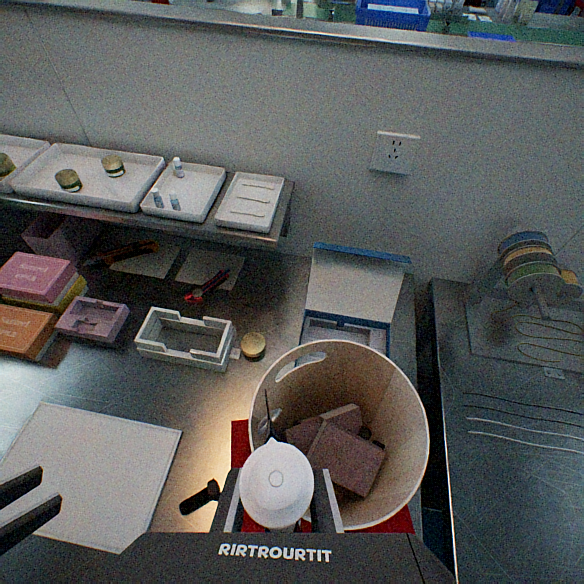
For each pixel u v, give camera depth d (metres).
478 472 0.650
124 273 0.907
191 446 0.658
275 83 0.617
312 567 0.099
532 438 0.692
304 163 0.739
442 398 0.736
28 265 0.776
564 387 0.761
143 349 0.734
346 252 0.680
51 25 0.607
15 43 0.644
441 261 0.896
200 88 0.648
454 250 0.858
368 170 0.724
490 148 0.640
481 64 0.538
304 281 0.915
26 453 0.628
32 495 0.589
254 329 0.821
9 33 0.631
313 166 0.741
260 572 0.096
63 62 0.656
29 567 0.541
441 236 0.830
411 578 0.096
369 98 0.609
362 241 0.891
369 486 0.488
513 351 0.803
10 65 0.680
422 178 0.716
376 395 0.539
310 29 0.545
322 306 0.778
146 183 0.708
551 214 0.727
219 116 0.687
